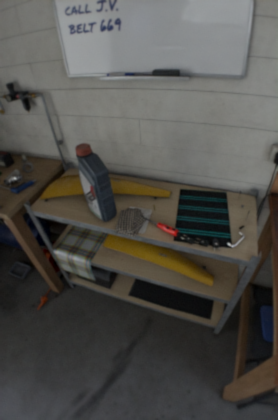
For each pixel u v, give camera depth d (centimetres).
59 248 143.0
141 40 85.8
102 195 96.5
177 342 141.5
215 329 138.8
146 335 146.4
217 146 106.5
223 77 84.7
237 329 143.8
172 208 111.9
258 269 134.8
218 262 127.8
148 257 128.4
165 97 99.6
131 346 141.8
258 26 69.8
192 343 140.2
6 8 91.5
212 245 91.8
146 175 133.3
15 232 125.0
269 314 145.1
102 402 118.3
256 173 108.3
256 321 145.3
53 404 117.5
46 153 150.3
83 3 82.0
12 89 118.7
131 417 111.8
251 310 152.3
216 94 91.2
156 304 150.0
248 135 97.7
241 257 87.8
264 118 90.5
